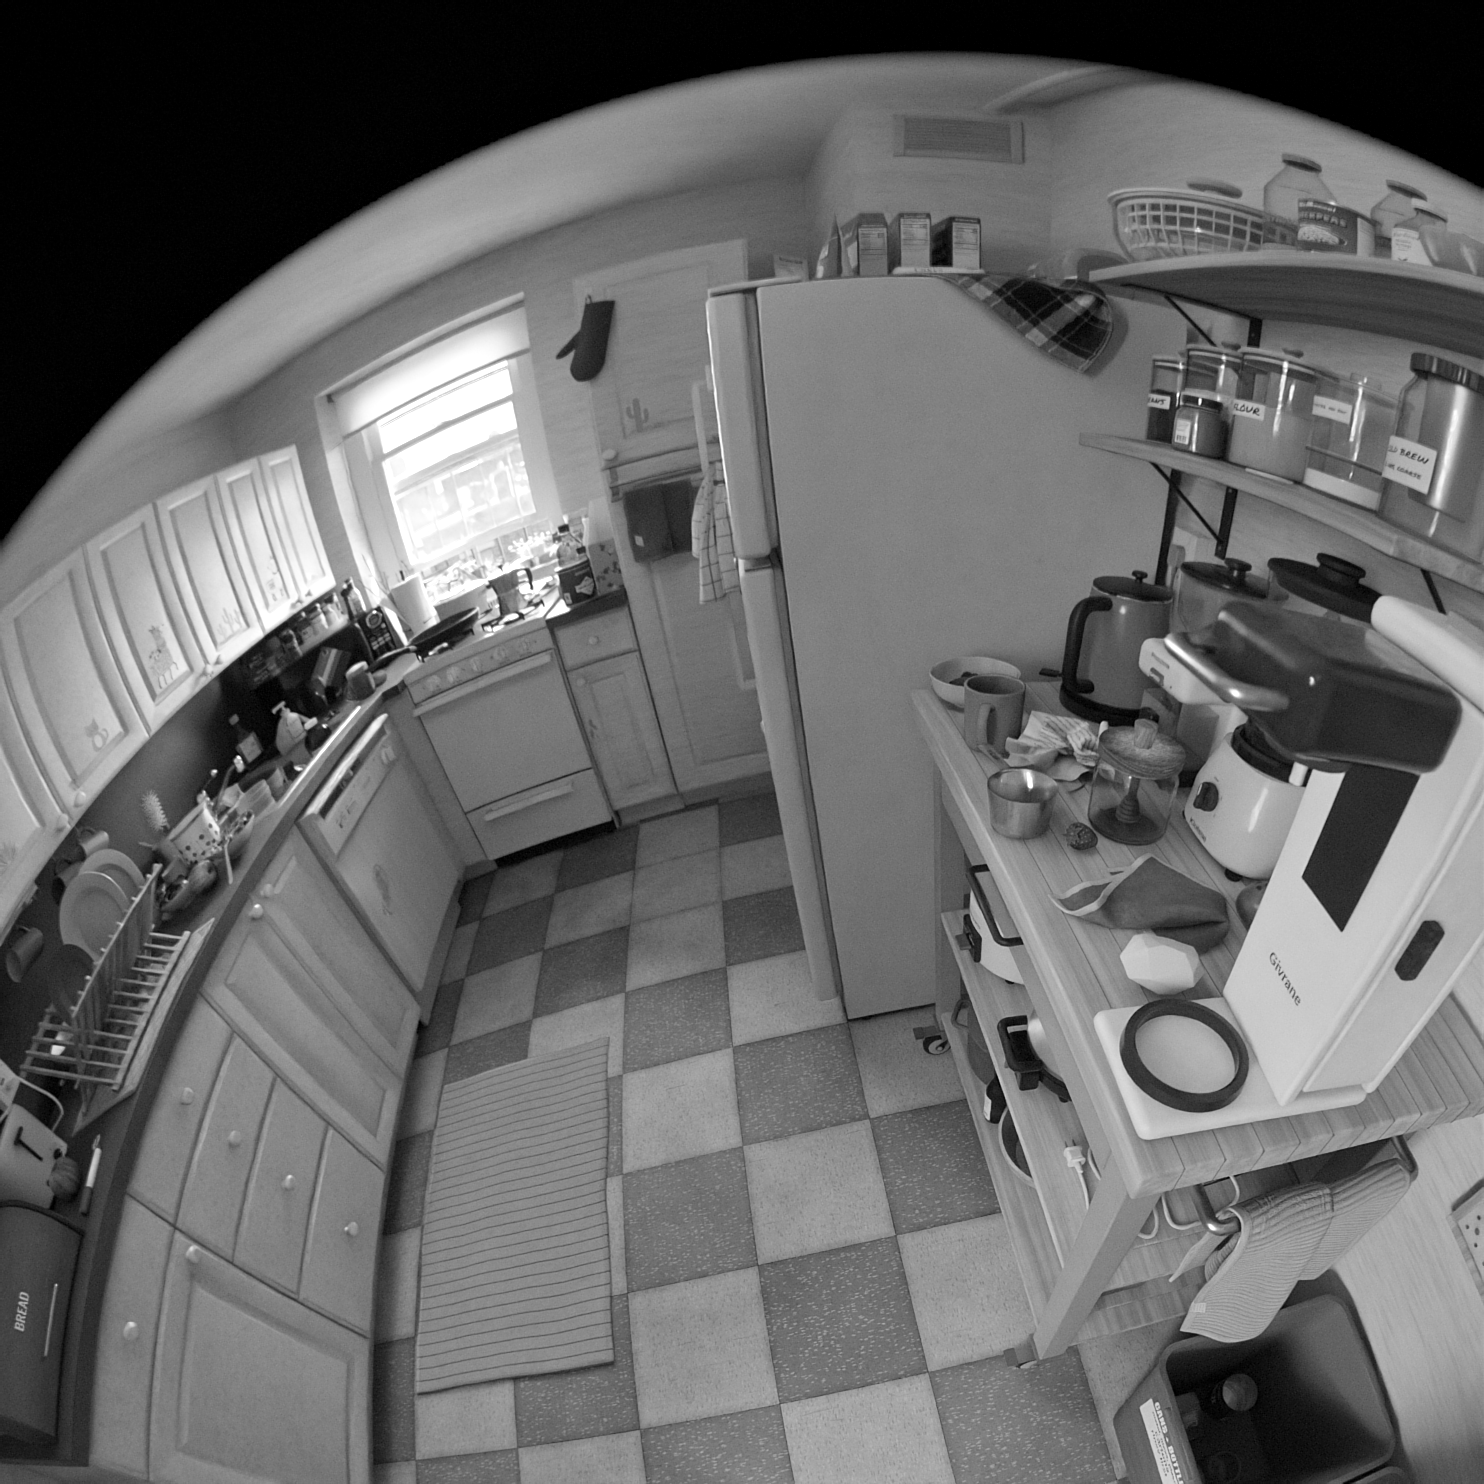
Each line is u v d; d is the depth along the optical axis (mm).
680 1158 1621
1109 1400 1373
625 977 1893
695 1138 1645
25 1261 388
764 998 1839
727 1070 1733
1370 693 235
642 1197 1576
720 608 1598
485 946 1998
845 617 871
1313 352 313
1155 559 831
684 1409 1362
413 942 1669
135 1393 566
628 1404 1363
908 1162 1613
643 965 1912
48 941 564
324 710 1349
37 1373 370
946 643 949
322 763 1117
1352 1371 997
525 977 1917
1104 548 810
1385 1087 608
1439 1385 829
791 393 500
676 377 849
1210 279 219
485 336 592
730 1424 1351
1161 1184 584
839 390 510
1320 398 286
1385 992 432
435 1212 1549
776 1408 1367
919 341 446
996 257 480
